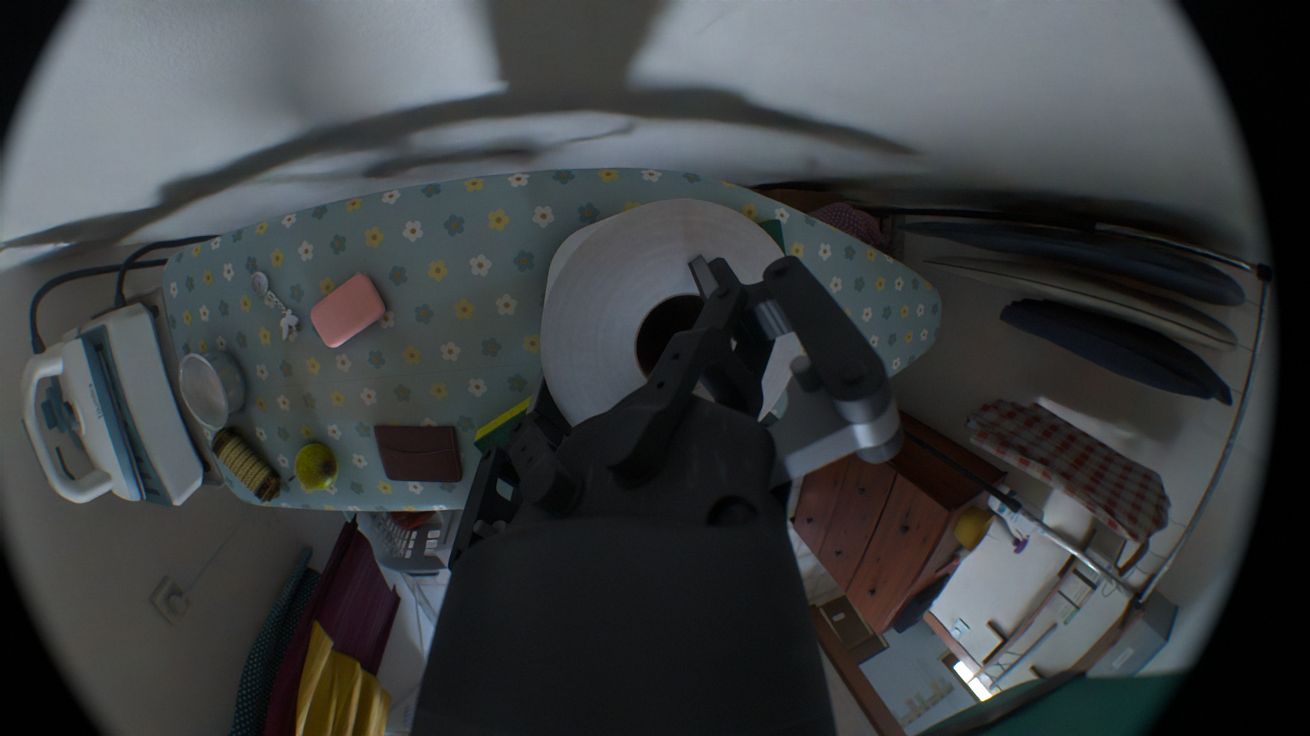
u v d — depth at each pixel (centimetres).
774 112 38.8
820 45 20.7
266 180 36.8
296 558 74.8
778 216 38.9
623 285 14.6
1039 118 18.4
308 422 35.0
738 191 37.4
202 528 43.4
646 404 8.7
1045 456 53.5
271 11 8.7
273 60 13.1
